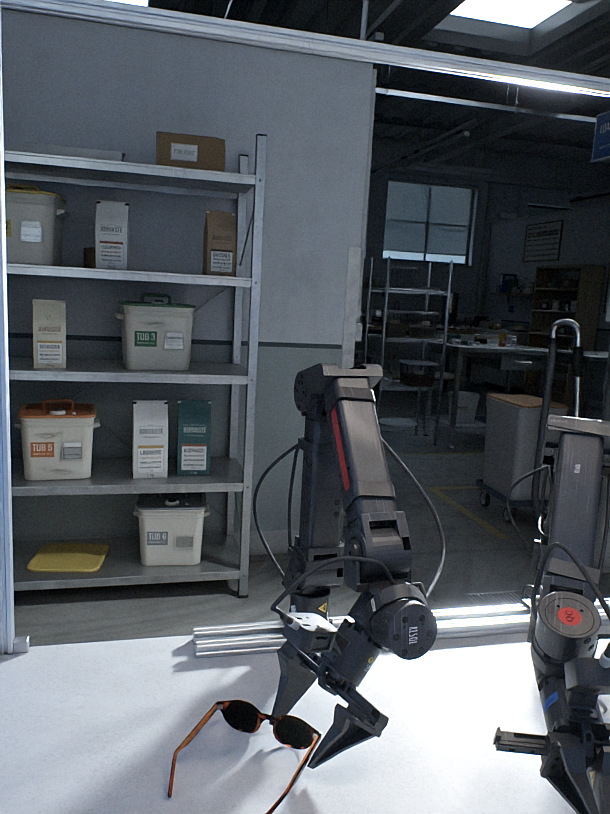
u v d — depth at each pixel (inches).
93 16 33.01
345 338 125.80
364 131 119.74
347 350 126.32
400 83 312.29
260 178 99.24
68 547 114.96
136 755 30.14
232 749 30.88
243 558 109.57
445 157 404.06
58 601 106.11
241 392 122.90
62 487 100.45
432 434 256.04
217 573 109.02
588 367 238.49
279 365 123.73
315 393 35.68
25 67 104.96
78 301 113.16
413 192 431.01
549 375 135.39
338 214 121.31
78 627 98.45
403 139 420.08
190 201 114.65
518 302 413.12
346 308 124.78
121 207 99.66
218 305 119.01
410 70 295.46
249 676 36.81
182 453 108.81
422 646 28.99
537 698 36.23
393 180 424.79
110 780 28.53
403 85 312.80
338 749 29.53
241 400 123.17
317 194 119.73
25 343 112.30
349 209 121.64
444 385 379.06
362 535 30.91
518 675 38.39
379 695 35.71
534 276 397.02
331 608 108.82
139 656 38.20
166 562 110.09
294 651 32.42
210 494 124.99
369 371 34.80
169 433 121.02
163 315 102.28
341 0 229.43
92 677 35.92
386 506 32.01
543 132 385.22
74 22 105.49
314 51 36.17
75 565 107.82
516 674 38.48
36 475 102.21
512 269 419.91
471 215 443.57
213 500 125.35
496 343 255.45
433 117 364.38
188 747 30.85
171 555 109.95
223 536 124.95
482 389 399.90
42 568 105.64
